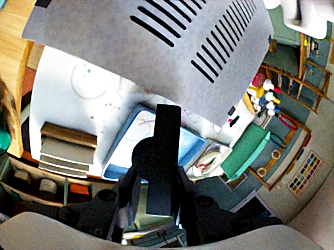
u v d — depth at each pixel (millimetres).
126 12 52
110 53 64
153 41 72
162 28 69
